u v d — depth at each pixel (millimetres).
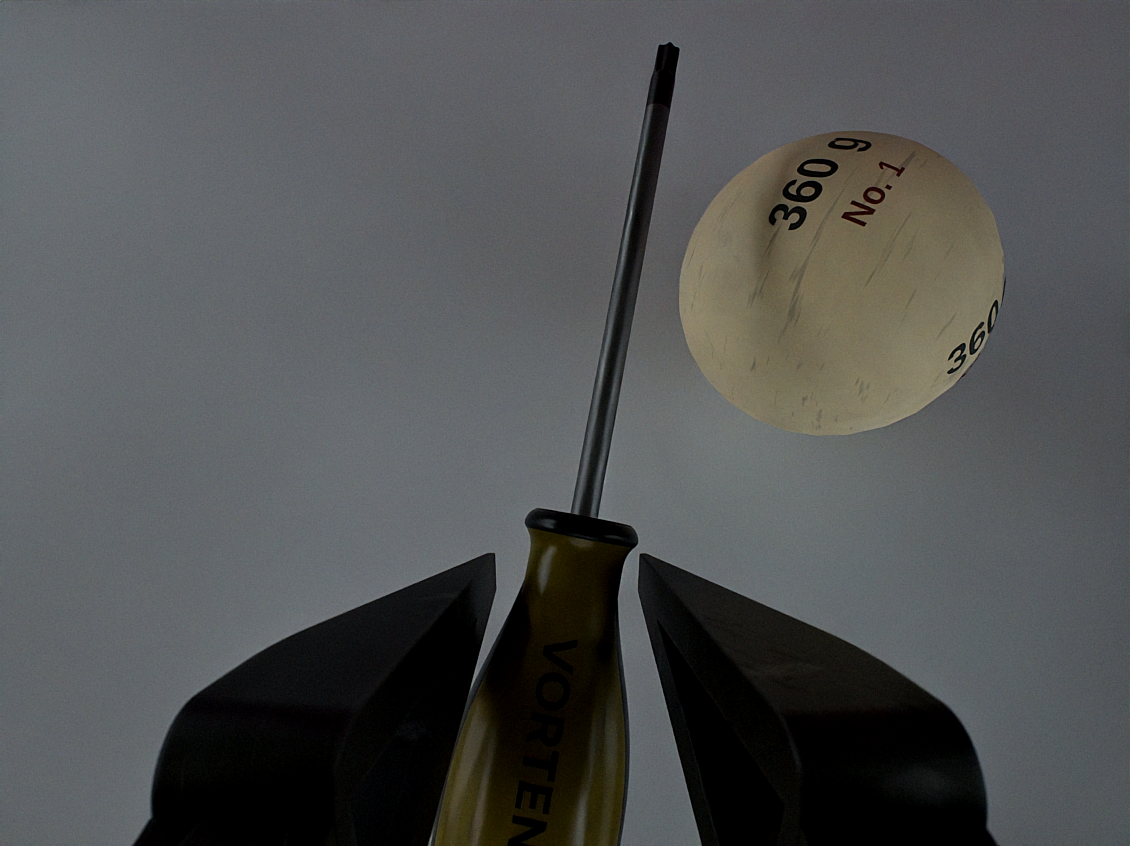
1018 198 256
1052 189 256
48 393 256
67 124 307
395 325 255
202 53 318
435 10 317
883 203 152
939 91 278
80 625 222
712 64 292
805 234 156
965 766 64
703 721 107
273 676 76
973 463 220
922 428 226
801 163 165
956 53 284
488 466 232
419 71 303
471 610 120
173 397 251
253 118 300
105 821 200
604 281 256
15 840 200
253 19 324
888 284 151
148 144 299
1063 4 290
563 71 297
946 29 290
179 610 222
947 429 225
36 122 309
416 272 264
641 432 233
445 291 259
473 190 276
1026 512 213
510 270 261
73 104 312
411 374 247
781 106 281
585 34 304
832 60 288
